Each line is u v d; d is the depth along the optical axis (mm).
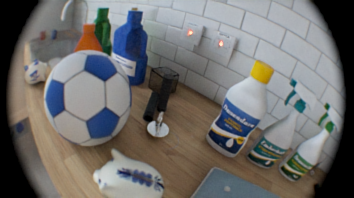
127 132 403
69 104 208
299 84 260
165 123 466
